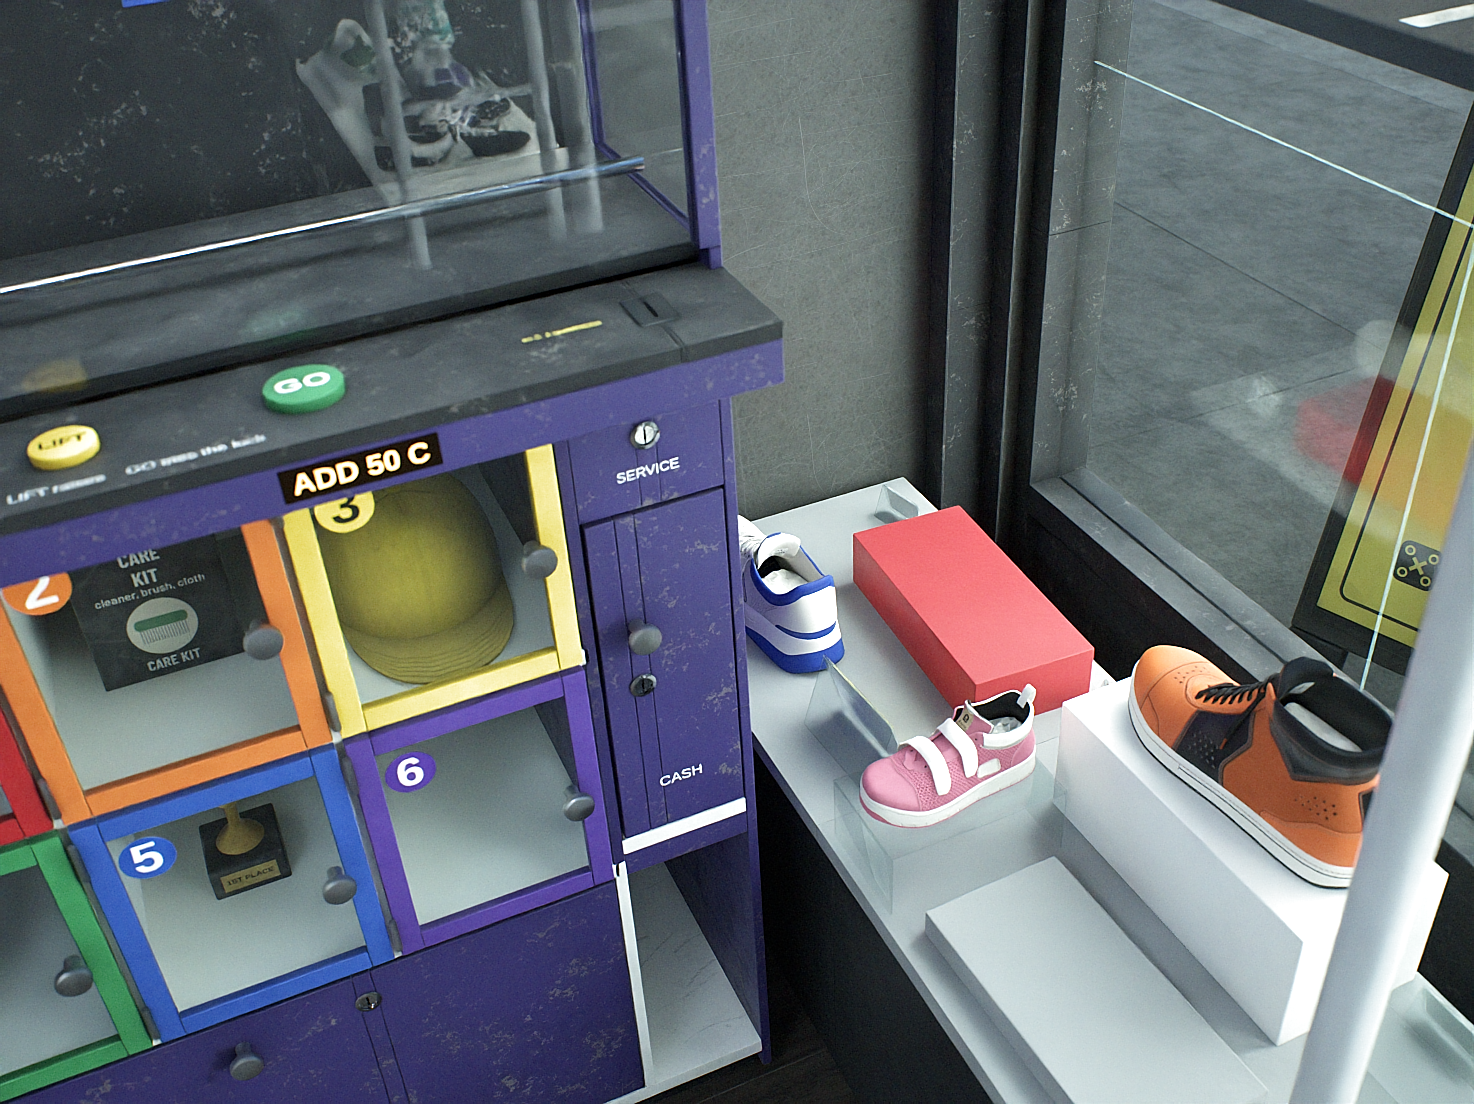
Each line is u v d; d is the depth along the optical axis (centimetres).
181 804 120.3
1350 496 214.7
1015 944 136.2
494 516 149.0
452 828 152.2
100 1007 135.9
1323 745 118.7
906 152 182.9
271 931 142.3
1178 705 136.5
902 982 147.7
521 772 158.5
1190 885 134.6
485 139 131.7
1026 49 176.0
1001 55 180.2
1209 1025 131.4
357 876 132.1
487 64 128.3
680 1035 173.7
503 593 137.4
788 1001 186.5
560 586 124.5
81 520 93.8
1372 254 355.0
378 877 134.8
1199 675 139.0
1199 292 343.4
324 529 133.7
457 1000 147.4
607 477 122.2
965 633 166.7
